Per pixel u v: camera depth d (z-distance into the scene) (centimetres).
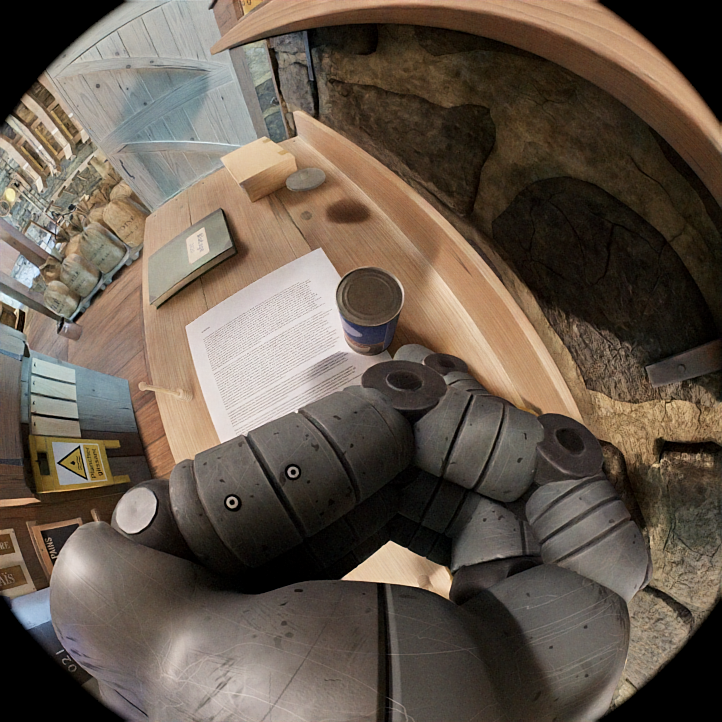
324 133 40.9
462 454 5.8
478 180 23.9
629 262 11.6
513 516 6.0
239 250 41.5
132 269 151.7
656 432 13.5
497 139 17.2
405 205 34.9
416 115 23.1
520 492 5.0
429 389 7.1
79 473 55.6
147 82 40.6
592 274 16.3
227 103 87.5
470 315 36.2
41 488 31.2
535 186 16.9
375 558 27.8
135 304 140.9
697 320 6.6
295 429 5.5
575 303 20.1
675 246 6.9
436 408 6.5
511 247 25.4
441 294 37.8
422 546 9.3
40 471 35.0
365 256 39.9
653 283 10.1
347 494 5.1
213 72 60.2
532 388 29.3
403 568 27.2
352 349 35.3
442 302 37.4
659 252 8.4
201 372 35.3
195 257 38.8
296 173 38.7
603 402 21.3
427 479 8.3
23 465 24.2
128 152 72.2
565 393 24.2
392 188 34.9
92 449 70.2
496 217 25.5
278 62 36.7
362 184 42.7
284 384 34.6
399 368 8.2
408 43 13.2
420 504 7.9
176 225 45.6
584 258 16.2
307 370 35.0
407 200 33.6
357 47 17.5
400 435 6.2
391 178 33.9
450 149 23.1
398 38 13.3
